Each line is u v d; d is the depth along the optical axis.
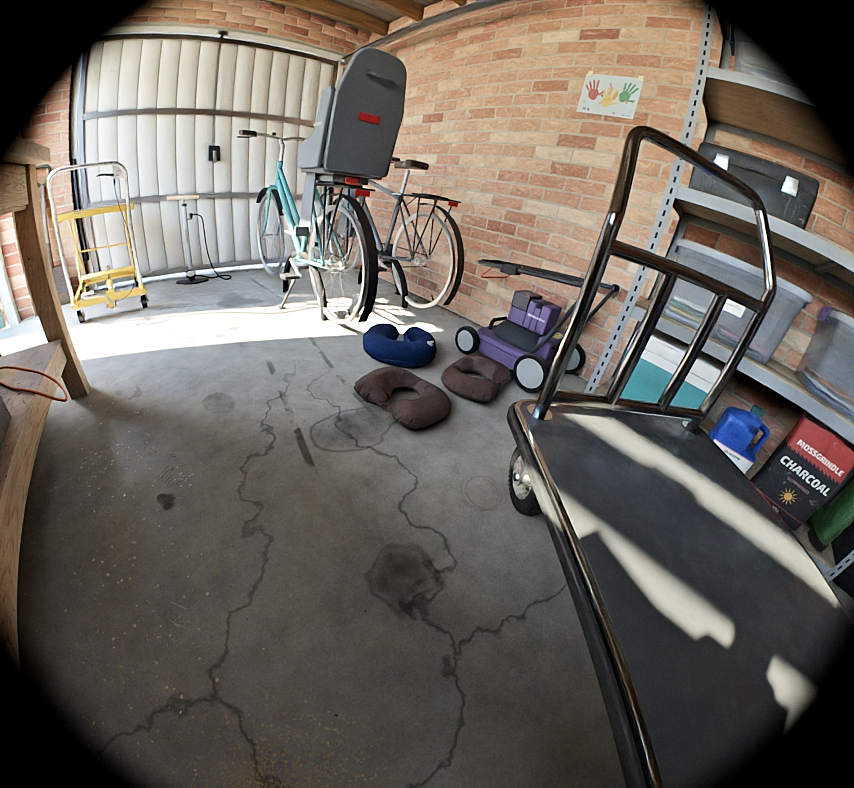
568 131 1.251
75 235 1.346
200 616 0.473
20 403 0.477
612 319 1.425
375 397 1.075
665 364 0.978
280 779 0.291
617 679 0.278
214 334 1.406
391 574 0.632
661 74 0.838
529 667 0.499
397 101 1.016
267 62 1.669
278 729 0.356
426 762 0.351
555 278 1.206
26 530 0.452
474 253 1.929
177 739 0.291
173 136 1.603
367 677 0.456
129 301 1.639
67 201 1.291
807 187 0.475
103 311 1.474
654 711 0.234
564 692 0.459
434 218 1.681
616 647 0.303
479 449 1.022
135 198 1.654
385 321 1.853
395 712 0.414
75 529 0.513
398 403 1.065
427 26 1.318
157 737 0.280
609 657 0.302
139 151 1.505
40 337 1.129
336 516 0.730
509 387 1.409
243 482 0.755
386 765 0.341
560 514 0.479
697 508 0.519
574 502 0.500
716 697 0.234
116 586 0.457
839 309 0.674
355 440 0.964
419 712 0.419
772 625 0.304
